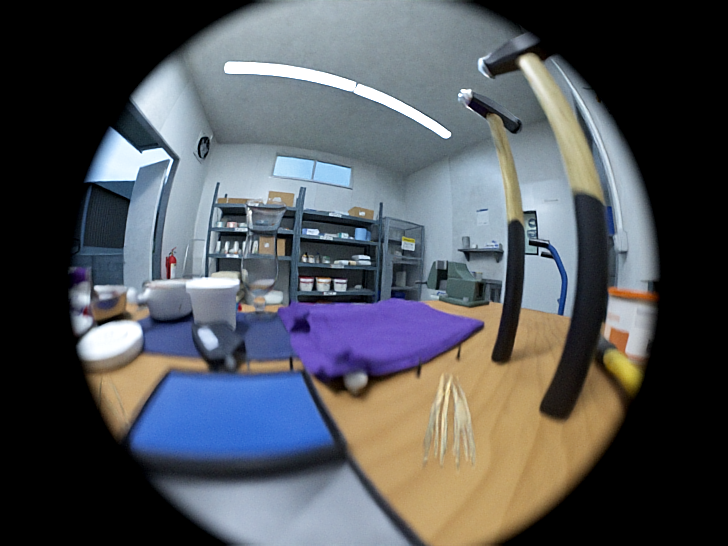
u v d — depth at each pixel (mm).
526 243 1629
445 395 106
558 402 50
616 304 79
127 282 953
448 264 548
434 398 102
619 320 70
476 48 518
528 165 1395
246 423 55
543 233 1301
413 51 764
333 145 2724
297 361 150
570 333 57
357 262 3003
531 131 1174
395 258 3292
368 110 1801
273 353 152
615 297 82
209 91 859
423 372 144
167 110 530
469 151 2226
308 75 1066
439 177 2931
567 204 979
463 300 465
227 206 1885
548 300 1264
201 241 2163
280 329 217
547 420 52
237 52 529
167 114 561
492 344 194
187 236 1841
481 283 477
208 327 137
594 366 73
